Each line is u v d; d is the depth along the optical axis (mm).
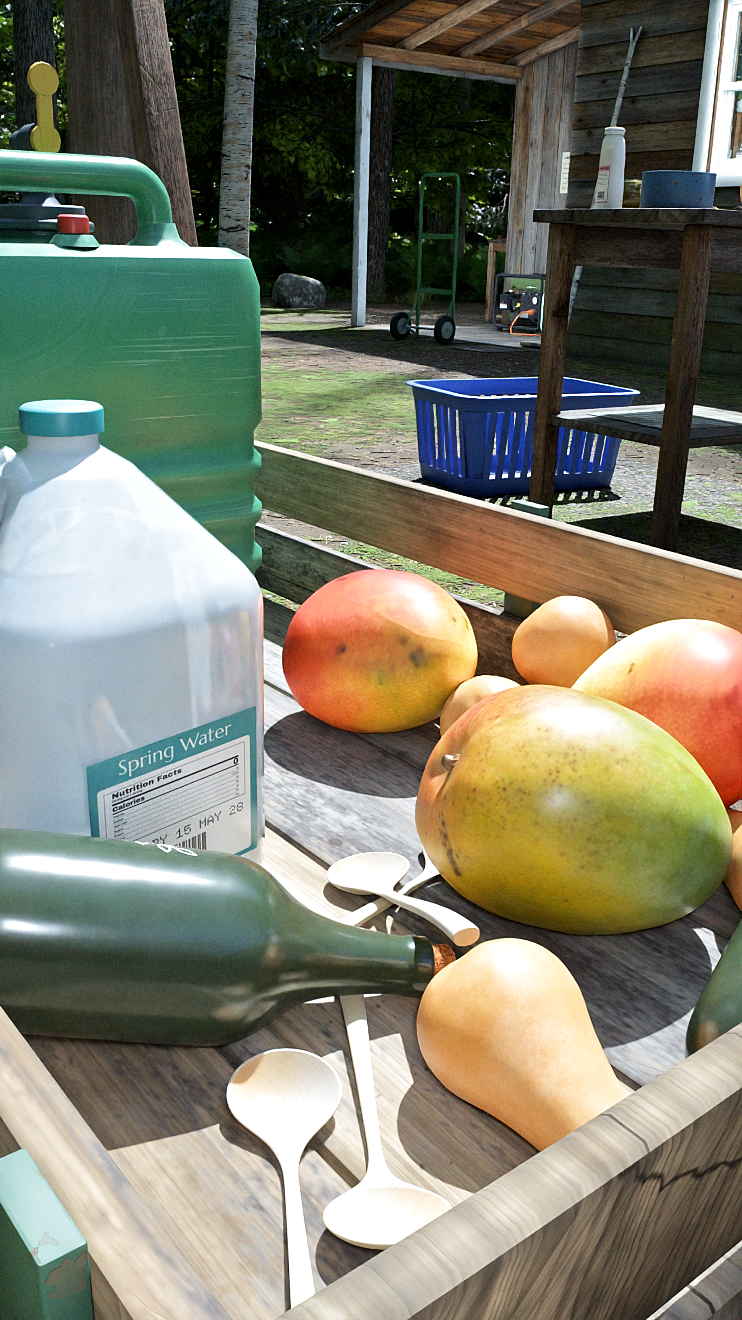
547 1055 413
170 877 451
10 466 513
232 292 770
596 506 2950
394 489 912
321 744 777
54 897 427
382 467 3382
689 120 6330
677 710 597
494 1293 214
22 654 467
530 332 9203
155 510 524
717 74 6128
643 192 2343
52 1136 236
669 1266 261
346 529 974
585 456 3106
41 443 540
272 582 1086
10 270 677
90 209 1615
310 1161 422
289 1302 364
